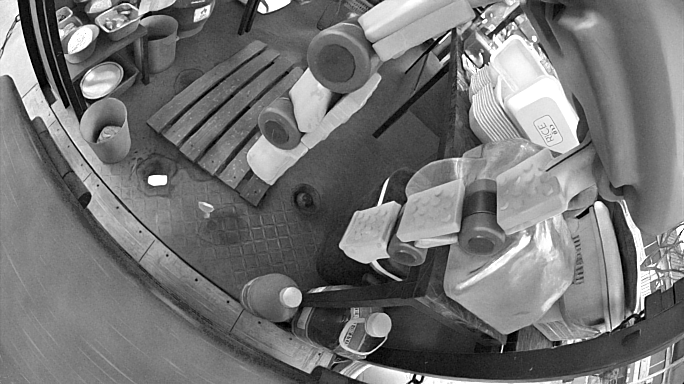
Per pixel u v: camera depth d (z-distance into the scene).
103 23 0.428
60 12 0.334
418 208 0.074
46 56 0.300
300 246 0.767
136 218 0.593
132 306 0.106
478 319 0.262
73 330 0.074
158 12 0.695
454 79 0.595
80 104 0.442
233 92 0.858
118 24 0.441
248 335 0.579
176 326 0.116
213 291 0.588
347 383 0.190
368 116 1.196
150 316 0.110
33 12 0.186
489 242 0.054
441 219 0.062
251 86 0.896
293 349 0.616
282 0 1.217
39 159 0.096
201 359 0.113
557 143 0.325
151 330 0.106
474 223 0.056
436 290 0.248
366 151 1.084
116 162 0.566
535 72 0.502
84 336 0.077
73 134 0.504
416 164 1.152
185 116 0.716
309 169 0.903
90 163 0.519
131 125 0.634
